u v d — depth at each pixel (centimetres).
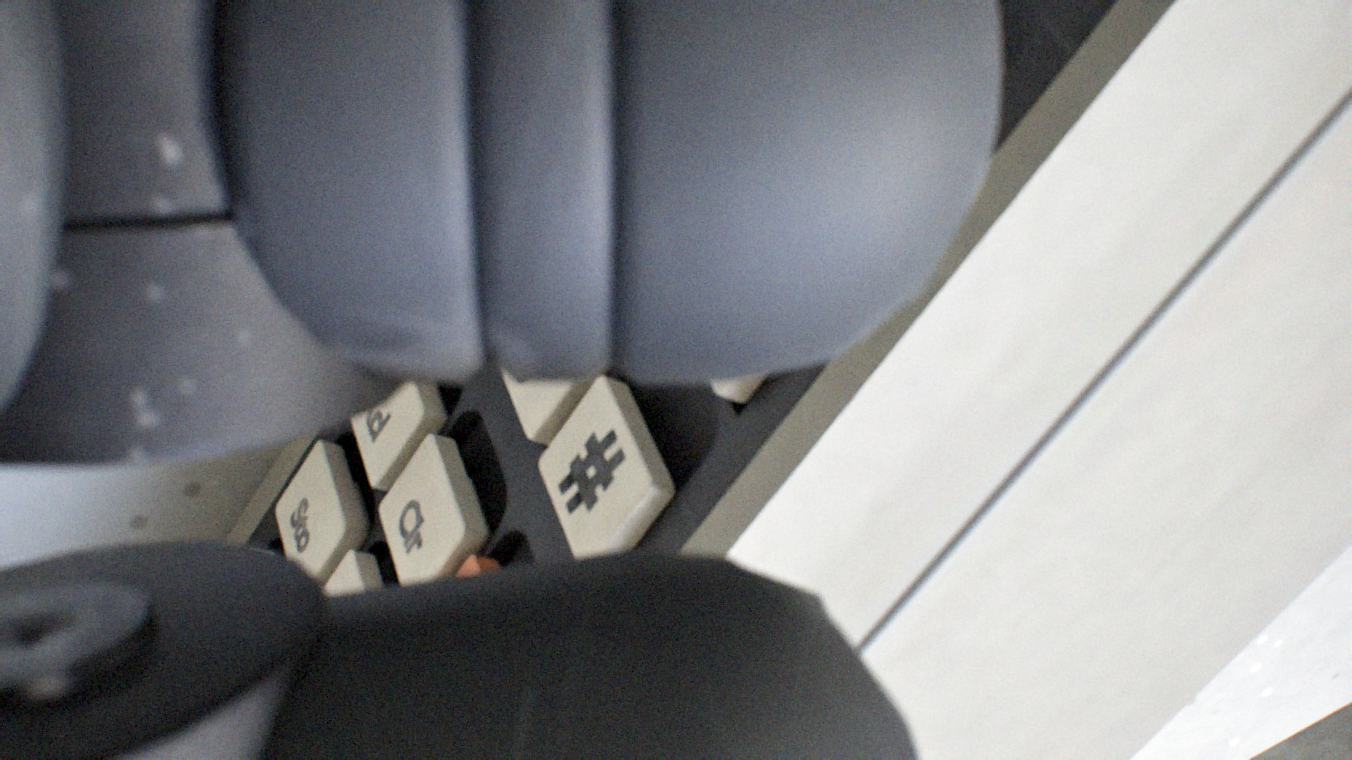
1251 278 9.5
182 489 13.2
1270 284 9.6
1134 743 13.5
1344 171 9.1
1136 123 8.1
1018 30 8.5
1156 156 8.3
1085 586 11.2
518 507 10.6
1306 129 8.7
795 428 8.9
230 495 13.4
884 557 9.8
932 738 11.8
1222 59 8.0
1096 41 7.9
